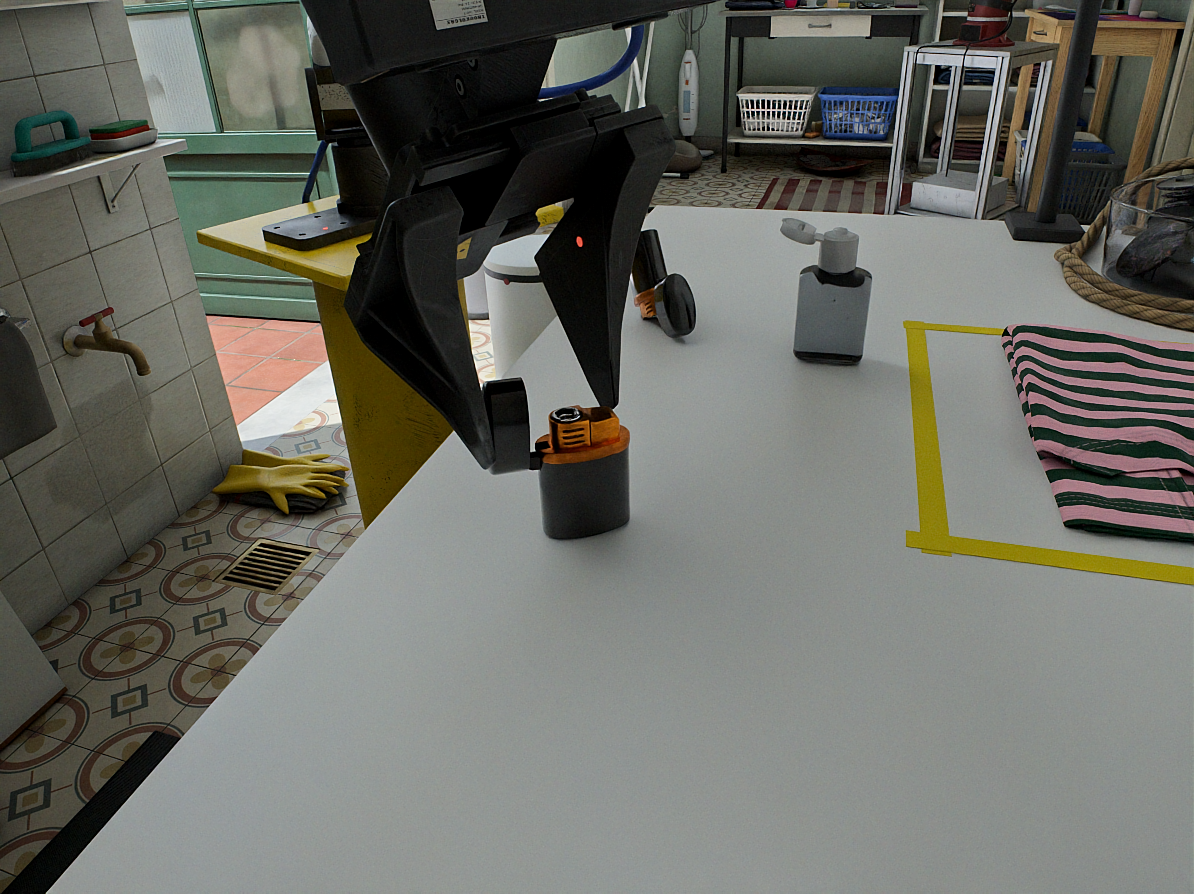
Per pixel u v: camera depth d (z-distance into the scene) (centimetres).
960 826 24.1
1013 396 47.6
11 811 113.8
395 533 38.2
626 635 31.8
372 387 75.6
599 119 28.2
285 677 30.5
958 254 70.6
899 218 81.0
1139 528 35.5
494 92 26.5
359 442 79.8
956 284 64.1
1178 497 37.3
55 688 131.8
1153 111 305.2
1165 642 30.1
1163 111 306.6
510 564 35.9
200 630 146.2
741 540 36.7
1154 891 22.0
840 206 378.6
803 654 30.5
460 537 37.8
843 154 474.0
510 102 27.4
